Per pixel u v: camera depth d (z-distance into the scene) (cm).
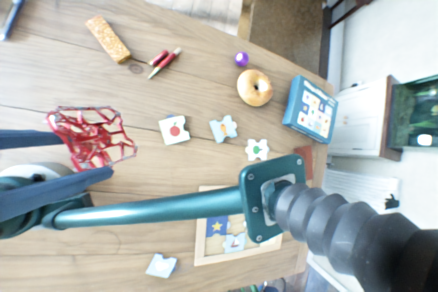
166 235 38.7
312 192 7.4
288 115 47.2
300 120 47.3
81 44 29.7
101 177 15.8
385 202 77.4
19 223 19.7
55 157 29.3
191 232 41.1
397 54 102.7
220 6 114.0
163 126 36.6
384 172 104.1
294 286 163.6
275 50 83.2
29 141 13.6
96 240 32.8
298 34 89.0
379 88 90.0
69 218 16.4
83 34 29.7
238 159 44.9
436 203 76.6
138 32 33.6
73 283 31.3
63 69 28.9
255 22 77.8
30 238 28.1
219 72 41.4
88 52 30.3
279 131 49.6
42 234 28.9
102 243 33.3
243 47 43.6
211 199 11.8
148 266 37.3
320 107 50.5
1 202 8.2
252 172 9.5
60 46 28.3
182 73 37.9
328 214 5.9
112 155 33.4
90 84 30.9
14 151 26.6
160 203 13.2
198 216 12.1
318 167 57.6
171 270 38.9
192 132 39.8
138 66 34.2
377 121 89.7
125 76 33.4
